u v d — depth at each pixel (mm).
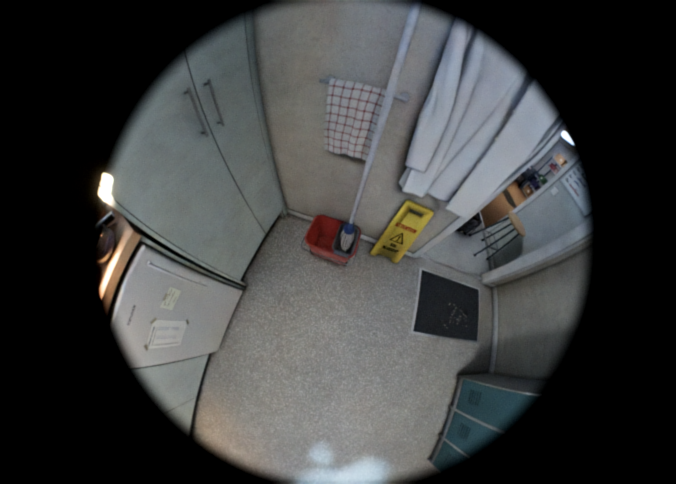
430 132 377
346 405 708
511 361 667
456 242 1500
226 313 781
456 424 506
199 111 275
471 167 438
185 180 352
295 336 906
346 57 314
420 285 1199
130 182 158
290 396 693
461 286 1242
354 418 659
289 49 297
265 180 850
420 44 213
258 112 530
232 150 510
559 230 581
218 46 162
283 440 495
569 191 455
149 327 249
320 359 856
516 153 283
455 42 130
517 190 3181
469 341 988
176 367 354
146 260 254
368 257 1264
